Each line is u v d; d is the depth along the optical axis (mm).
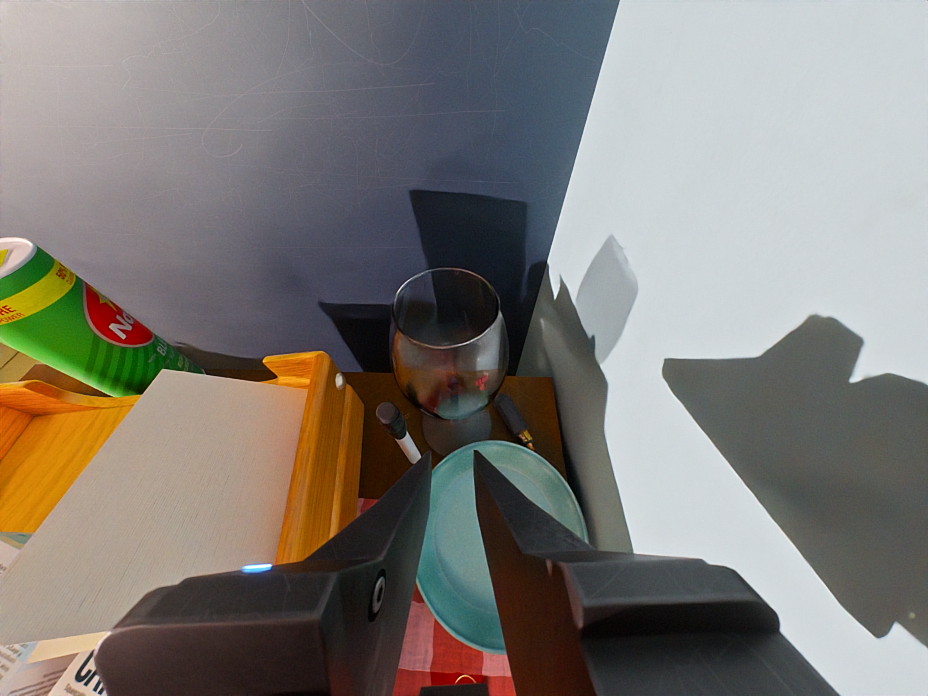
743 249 115
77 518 148
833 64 87
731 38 123
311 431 200
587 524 260
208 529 166
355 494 264
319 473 199
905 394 71
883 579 74
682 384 147
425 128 295
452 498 274
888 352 74
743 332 114
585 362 274
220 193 359
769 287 105
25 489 218
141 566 146
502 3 225
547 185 337
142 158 329
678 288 151
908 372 71
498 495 84
